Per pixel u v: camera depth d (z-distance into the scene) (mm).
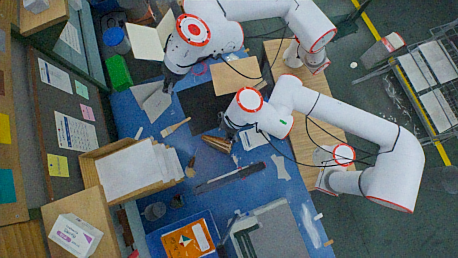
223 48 471
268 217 918
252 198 992
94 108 900
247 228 842
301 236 902
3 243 356
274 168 1024
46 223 455
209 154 1034
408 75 1503
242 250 823
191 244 930
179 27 379
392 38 1735
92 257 442
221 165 1024
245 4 539
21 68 591
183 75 529
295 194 998
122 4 1064
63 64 762
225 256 546
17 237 389
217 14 465
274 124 526
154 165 715
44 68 659
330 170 870
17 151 446
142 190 700
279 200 947
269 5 592
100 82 1015
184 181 1004
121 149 729
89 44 1027
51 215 459
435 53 1329
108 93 1076
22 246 392
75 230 420
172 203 837
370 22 2188
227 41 464
